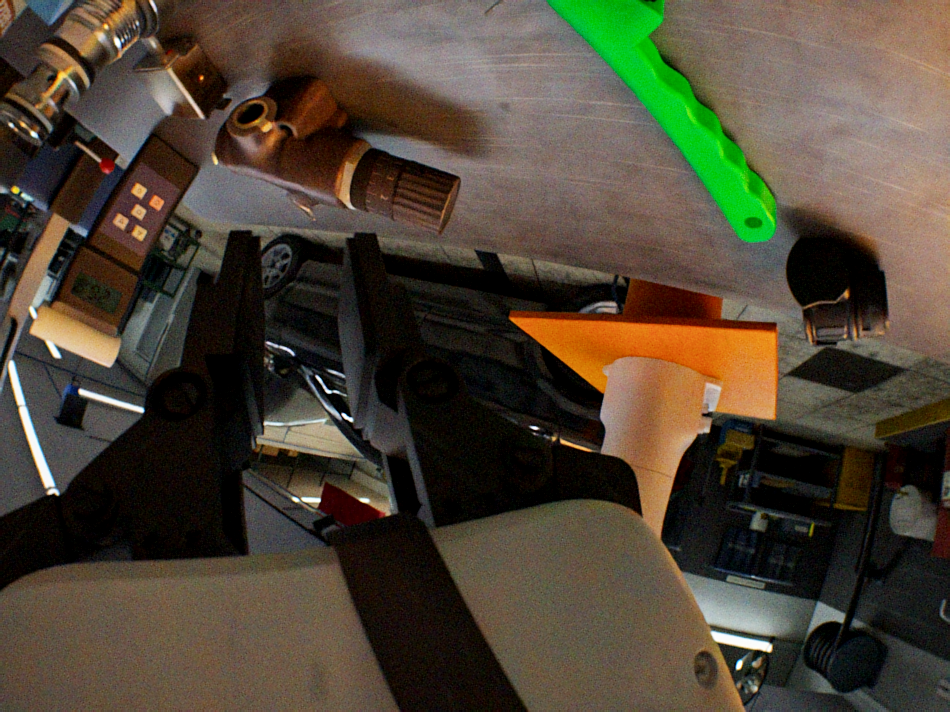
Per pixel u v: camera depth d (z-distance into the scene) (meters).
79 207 0.709
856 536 2.809
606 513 0.054
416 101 0.193
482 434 0.065
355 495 10.016
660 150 0.167
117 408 3.980
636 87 0.125
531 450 0.071
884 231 0.134
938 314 0.151
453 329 2.288
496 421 0.075
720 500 3.864
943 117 0.071
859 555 2.324
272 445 8.001
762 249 0.196
